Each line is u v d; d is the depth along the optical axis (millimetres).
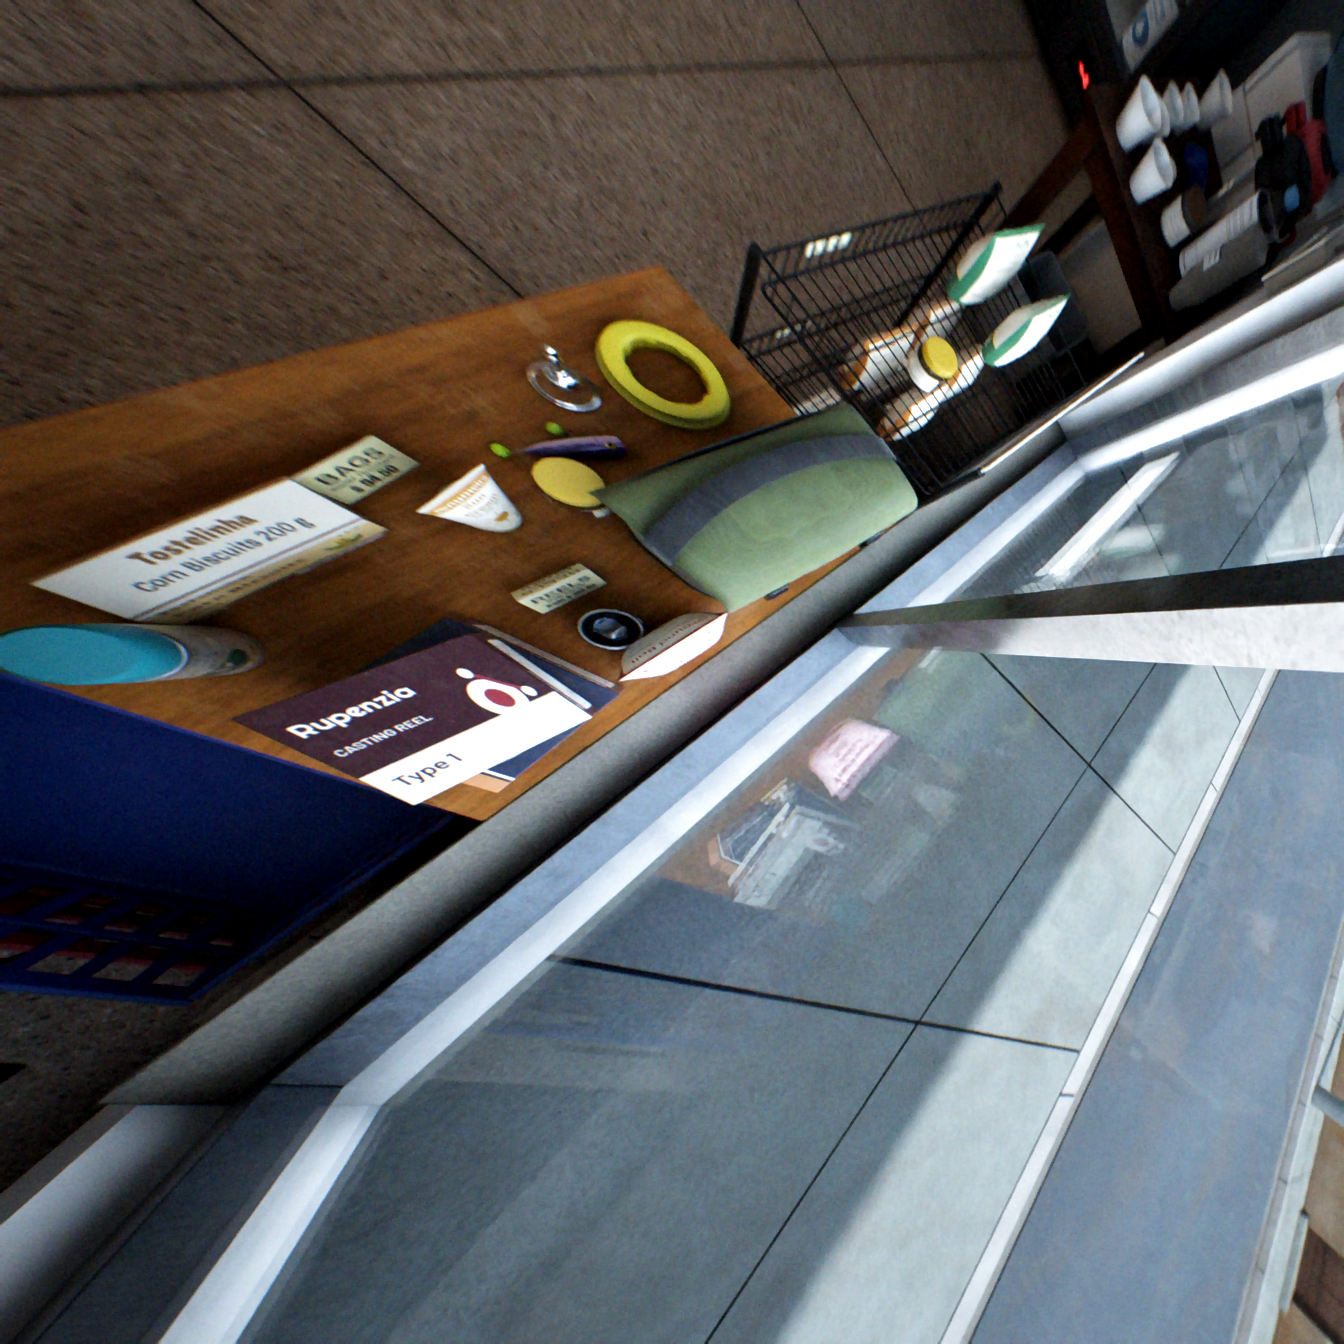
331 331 651
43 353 526
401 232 684
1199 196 958
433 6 684
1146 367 958
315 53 623
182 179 571
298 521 402
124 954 483
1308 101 1065
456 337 485
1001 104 1393
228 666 395
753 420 681
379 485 460
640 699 620
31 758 490
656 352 598
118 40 538
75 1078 577
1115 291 1566
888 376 884
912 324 868
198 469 397
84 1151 368
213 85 578
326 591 446
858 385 863
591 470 514
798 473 573
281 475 424
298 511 401
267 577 408
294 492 399
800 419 583
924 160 1240
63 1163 374
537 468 485
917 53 1199
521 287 769
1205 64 1537
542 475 488
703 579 521
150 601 361
